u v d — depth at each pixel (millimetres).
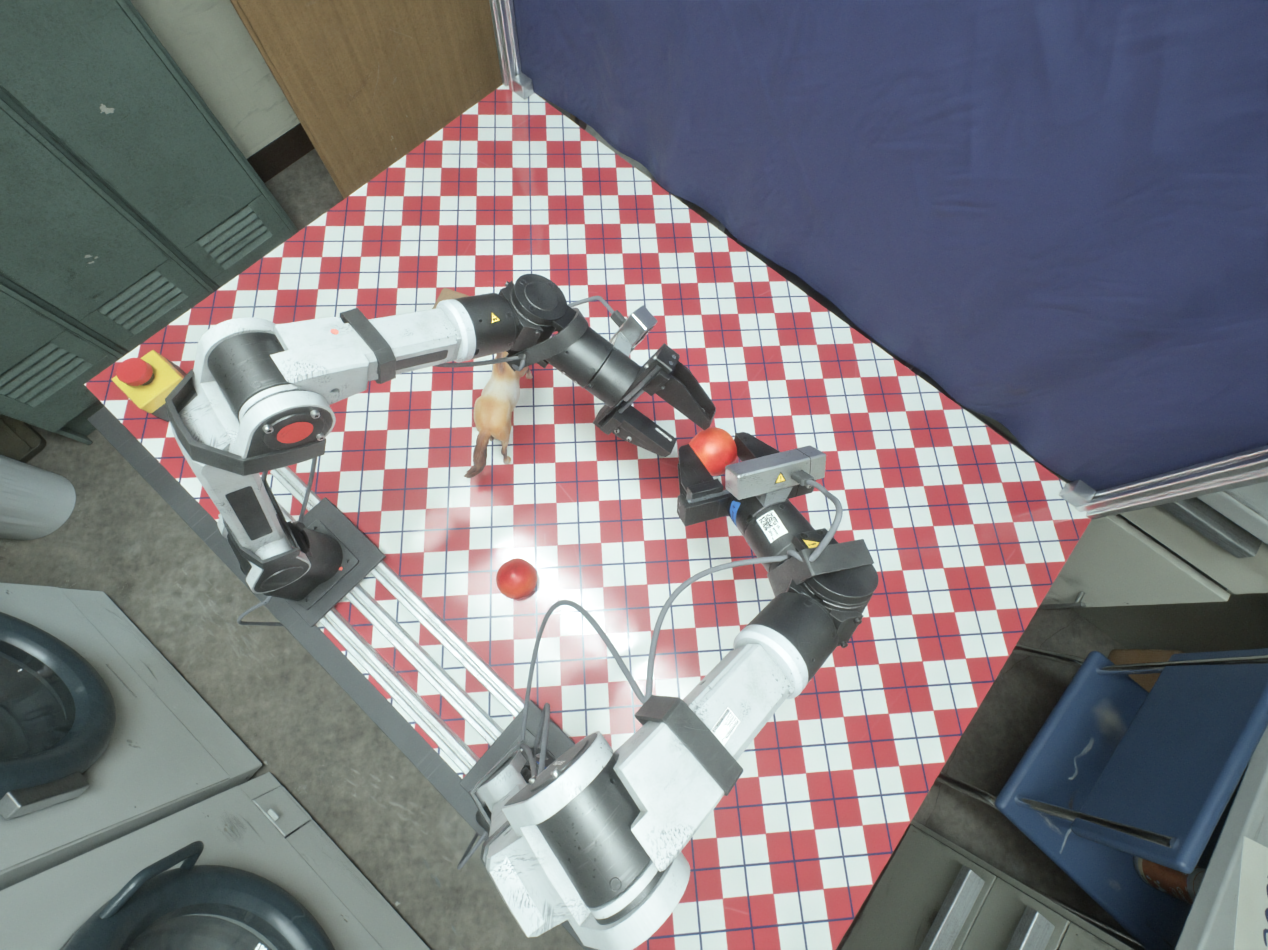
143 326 1504
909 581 790
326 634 726
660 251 943
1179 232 545
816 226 838
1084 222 587
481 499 793
